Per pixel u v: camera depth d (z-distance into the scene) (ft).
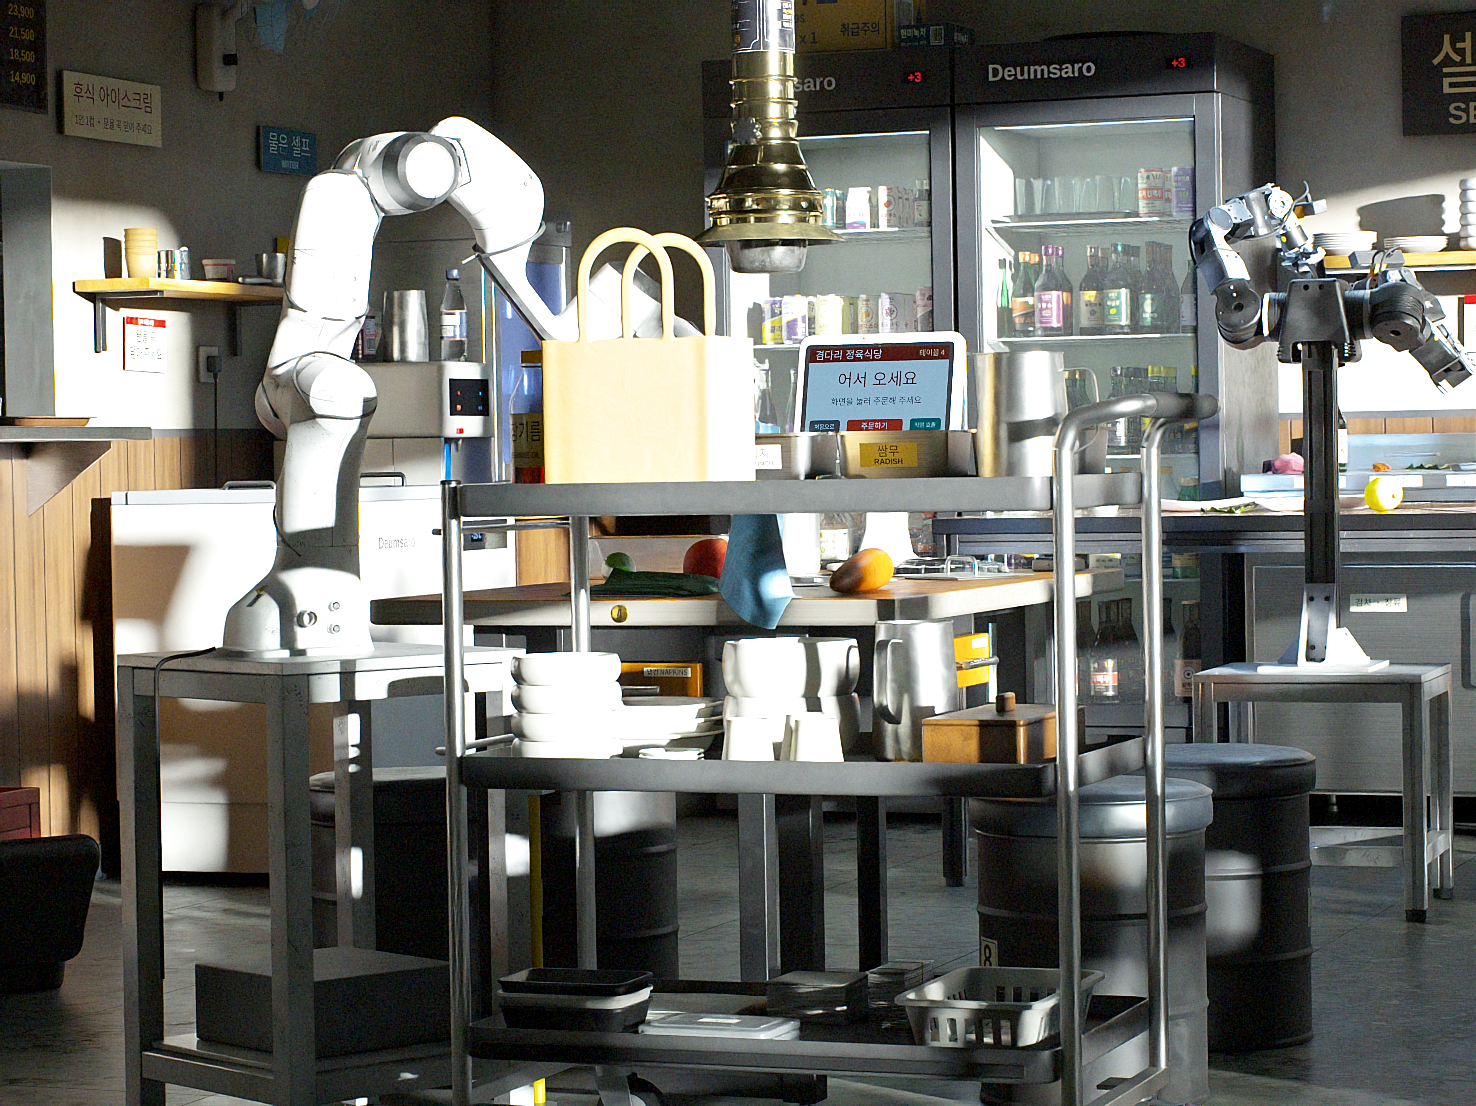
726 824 30.740
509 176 16.745
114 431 26.155
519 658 15.152
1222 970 18.752
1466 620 28.372
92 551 27.377
